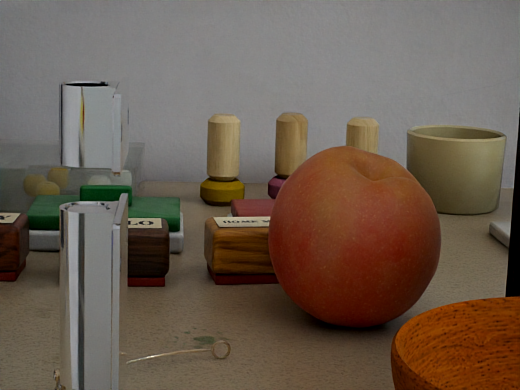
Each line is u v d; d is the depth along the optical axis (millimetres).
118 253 275
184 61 843
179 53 842
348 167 508
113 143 270
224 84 849
